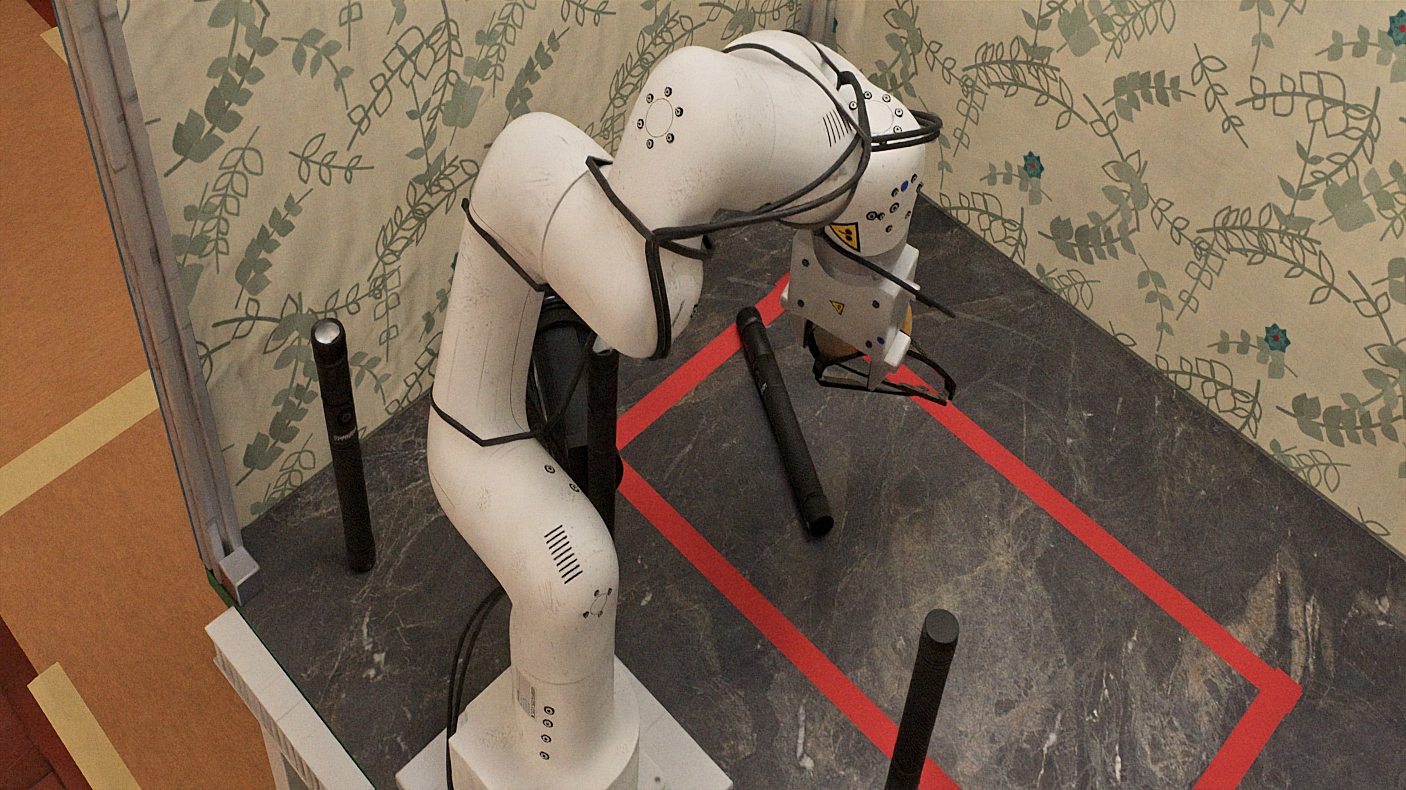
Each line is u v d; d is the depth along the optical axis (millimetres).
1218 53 1304
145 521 2208
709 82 832
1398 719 1278
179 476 1228
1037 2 1428
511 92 1323
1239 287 1394
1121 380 1507
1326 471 1410
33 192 2630
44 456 2269
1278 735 1261
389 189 1259
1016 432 1454
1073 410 1477
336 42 1136
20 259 2526
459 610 1286
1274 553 1382
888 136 951
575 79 1386
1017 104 1501
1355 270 1295
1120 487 1419
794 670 1270
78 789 1942
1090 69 1415
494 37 1272
